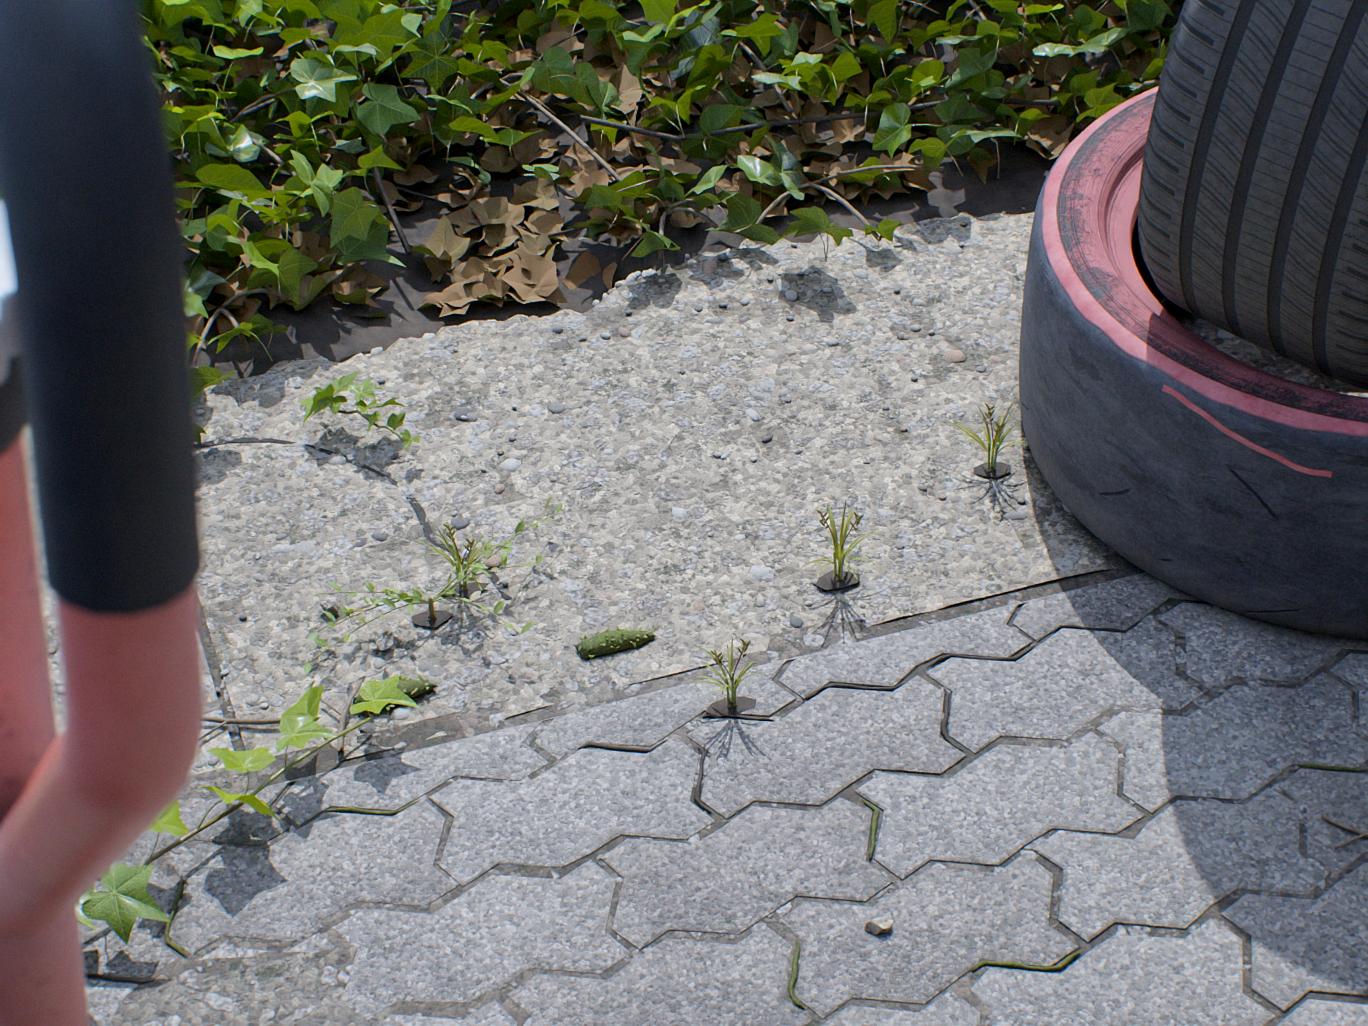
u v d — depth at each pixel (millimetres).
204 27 3243
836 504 2560
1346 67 2068
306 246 2867
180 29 3156
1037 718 2332
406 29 3036
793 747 2308
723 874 2196
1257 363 2728
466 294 2902
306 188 2742
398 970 2123
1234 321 2322
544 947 2140
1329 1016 2077
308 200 2857
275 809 2262
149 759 519
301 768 2300
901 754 2300
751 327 2784
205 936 2152
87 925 2083
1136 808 2252
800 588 2470
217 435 2660
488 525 2544
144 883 2121
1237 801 2256
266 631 2436
